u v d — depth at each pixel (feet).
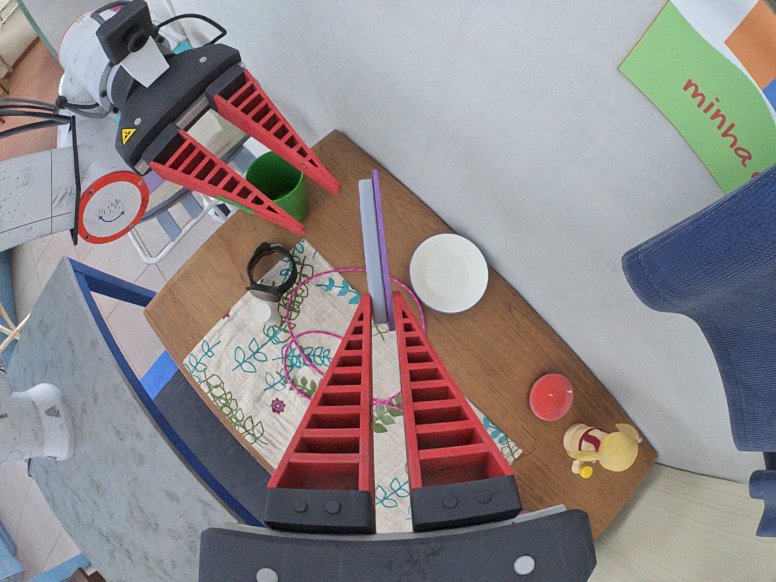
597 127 0.630
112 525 1.082
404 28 0.810
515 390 1.473
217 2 1.346
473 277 1.529
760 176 0.194
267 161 1.334
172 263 4.275
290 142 0.684
